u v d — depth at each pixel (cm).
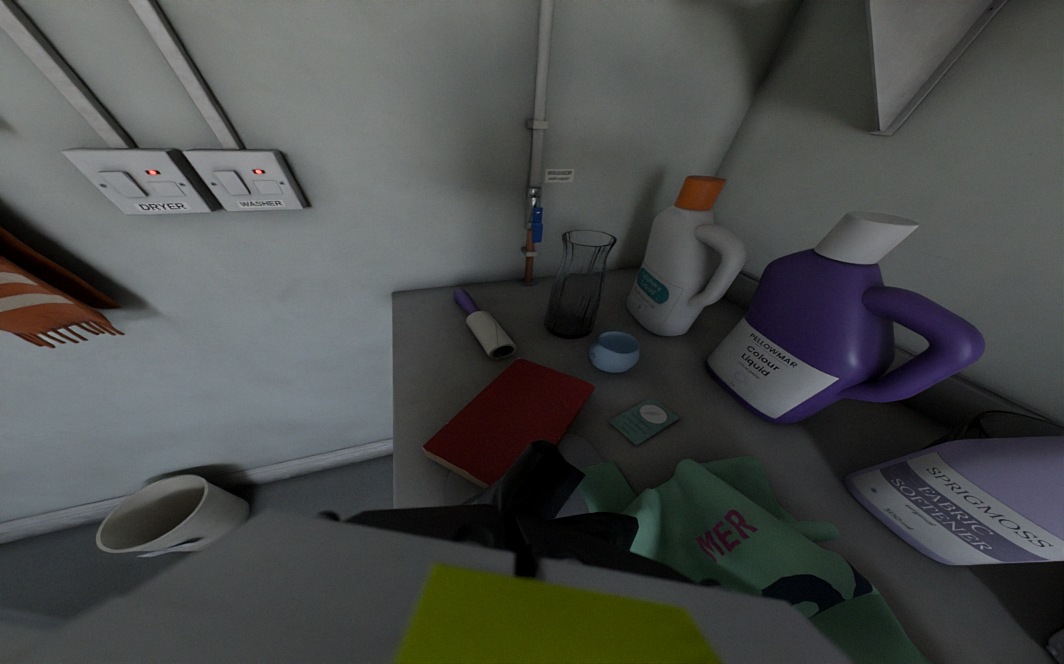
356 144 40.5
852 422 37.7
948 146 33.7
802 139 45.7
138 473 81.9
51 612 75.7
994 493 21.5
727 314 57.4
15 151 32.8
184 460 83.1
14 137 32.0
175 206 38.0
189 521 75.7
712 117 51.1
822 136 43.5
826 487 30.8
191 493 89.5
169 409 67.4
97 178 34.2
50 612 75.7
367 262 53.8
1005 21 29.0
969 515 22.8
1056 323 30.1
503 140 45.0
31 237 38.6
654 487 30.2
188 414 70.2
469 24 35.0
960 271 34.9
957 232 34.4
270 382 69.6
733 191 57.3
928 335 24.0
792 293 31.1
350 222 47.9
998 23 29.4
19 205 36.1
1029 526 20.4
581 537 8.0
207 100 32.8
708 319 55.8
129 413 65.1
